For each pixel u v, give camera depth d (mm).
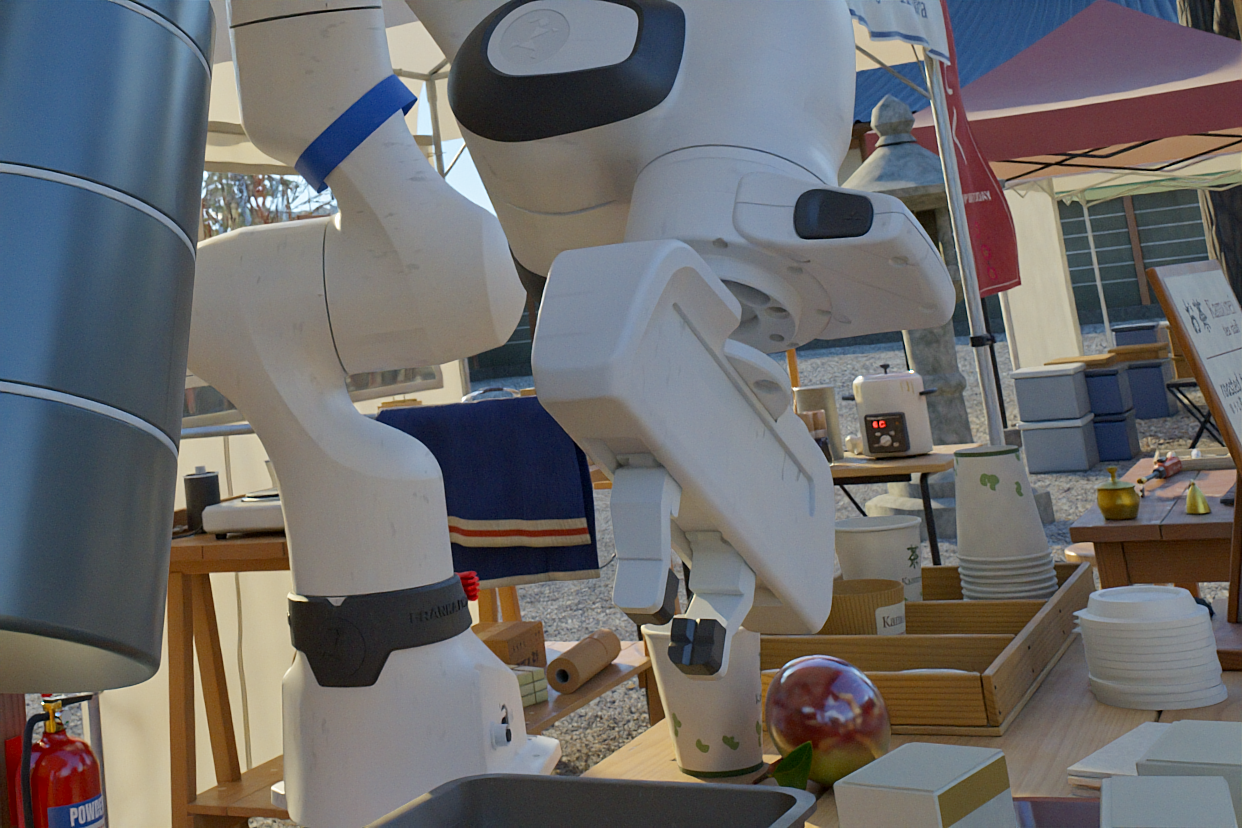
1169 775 612
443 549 1147
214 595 3936
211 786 3816
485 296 1136
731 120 722
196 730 3800
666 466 622
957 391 8226
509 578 3041
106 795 3426
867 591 1434
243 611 4024
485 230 1155
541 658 4407
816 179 709
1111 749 1026
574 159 762
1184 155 11421
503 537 3002
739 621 654
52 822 2853
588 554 2965
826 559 709
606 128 748
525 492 2983
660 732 1259
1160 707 1172
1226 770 601
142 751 3614
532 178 775
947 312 679
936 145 9886
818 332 713
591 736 4895
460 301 1136
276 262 1168
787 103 727
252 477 4150
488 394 29972
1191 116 9200
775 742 1074
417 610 1113
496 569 3052
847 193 673
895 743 1160
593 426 614
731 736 1123
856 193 670
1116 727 1140
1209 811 552
